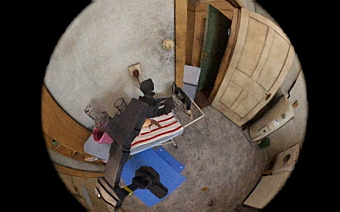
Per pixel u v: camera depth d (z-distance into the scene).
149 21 0.232
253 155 0.836
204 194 0.614
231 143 1.112
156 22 0.254
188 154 1.078
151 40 0.343
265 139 0.780
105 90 0.413
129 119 0.140
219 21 0.598
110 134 0.125
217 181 0.730
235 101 1.116
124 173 0.391
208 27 0.676
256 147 0.920
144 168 0.439
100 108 0.474
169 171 0.442
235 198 0.367
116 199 0.057
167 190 0.337
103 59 0.265
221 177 0.761
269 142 0.683
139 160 0.482
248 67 0.632
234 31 0.448
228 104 1.287
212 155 1.032
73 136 0.228
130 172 0.407
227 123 1.376
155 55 0.439
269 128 0.579
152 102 0.202
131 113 0.144
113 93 0.473
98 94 0.391
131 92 0.564
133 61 0.397
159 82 0.635
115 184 0.086
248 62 0.588
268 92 0.507
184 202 0.550
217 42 0.998
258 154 0.801
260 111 0.989
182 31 0.347
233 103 1.174
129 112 0.145
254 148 0.923
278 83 0.294
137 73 0.428
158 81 0.622
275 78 0.319
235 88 1.001
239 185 0.542
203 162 0.978
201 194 0.623
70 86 0.168
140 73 0.463
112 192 0.065
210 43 0.973
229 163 0.889
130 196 0.536
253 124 1.037
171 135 0.444
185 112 0.528
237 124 1.306
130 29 0.226
